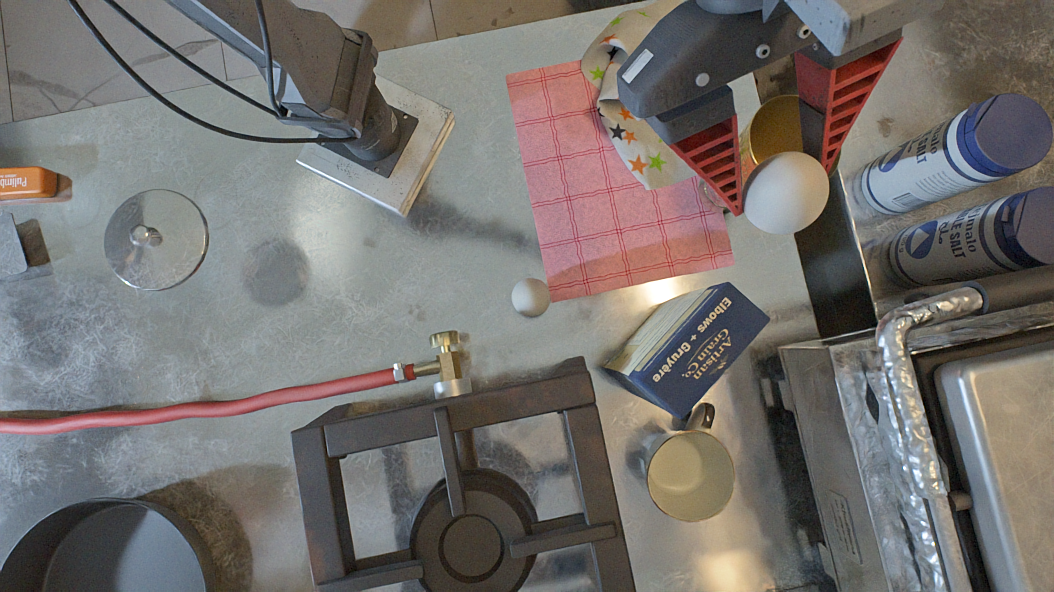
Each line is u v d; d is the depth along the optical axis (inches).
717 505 21.69
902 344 15.83
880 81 25.98
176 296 24.80
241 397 24.35
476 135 25.53
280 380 24.42
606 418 24.24
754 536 23.74
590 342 24.58
